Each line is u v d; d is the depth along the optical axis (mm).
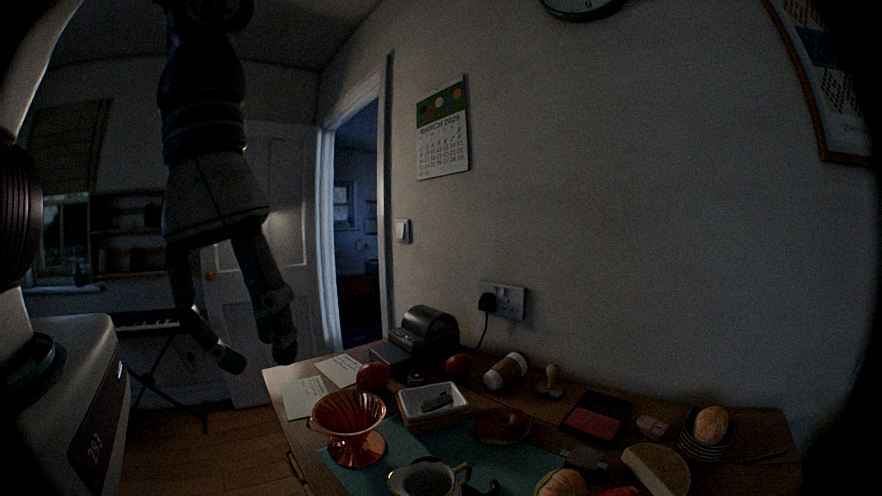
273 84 1542
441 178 812
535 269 589
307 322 1649
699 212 303
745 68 153
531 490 224
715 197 273
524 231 608
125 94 731
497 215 665
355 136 3531
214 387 1257
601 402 380
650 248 386
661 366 348
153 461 478
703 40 209
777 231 163
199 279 1282
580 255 503
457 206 768
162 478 418
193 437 826
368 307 3905
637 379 385
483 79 659
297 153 1573
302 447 307
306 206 1628
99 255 687
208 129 100
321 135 1704
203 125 97
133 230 867
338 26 1259
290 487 756
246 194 119
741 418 145
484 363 622
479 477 265
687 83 274
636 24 316
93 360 60
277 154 1483
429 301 883
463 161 732
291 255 1581
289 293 135
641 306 398
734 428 129
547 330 564
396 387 523
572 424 332
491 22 606
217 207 105
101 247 708
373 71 1096
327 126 1673
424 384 531
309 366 586
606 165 445
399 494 164
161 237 1089
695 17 199
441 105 783
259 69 1442
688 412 231
